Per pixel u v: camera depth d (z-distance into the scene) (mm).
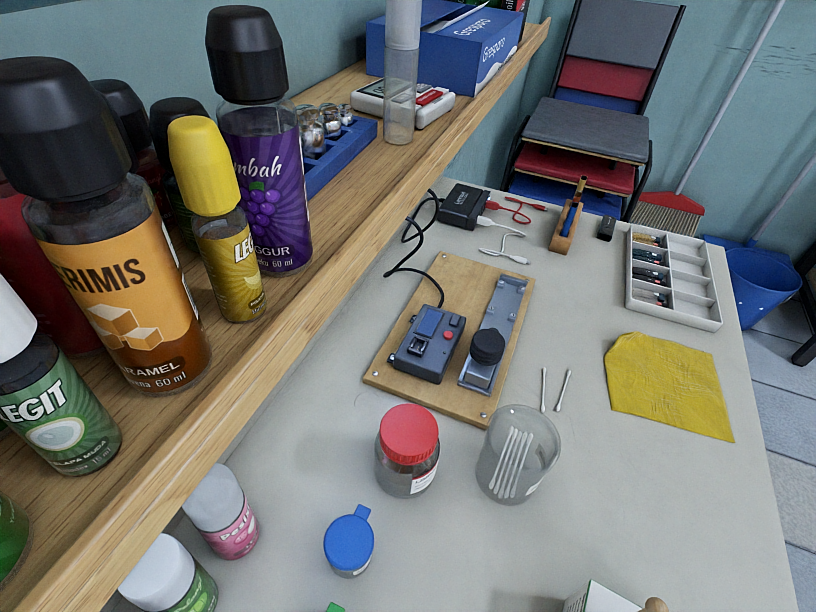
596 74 1653
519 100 1846
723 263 809
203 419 159
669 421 554
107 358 188
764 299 1648
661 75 1658
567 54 1638
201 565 371
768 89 1564
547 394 575
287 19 382
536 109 1593
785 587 427
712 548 449
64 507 144
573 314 687
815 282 1773
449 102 402
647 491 489
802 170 1624
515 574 422
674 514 472
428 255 774
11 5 205
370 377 563
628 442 531
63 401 130
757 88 1574
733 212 1859
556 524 457
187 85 308
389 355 588
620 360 618
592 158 1581
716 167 1778
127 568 144
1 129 102
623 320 684
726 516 474
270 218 204
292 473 480
